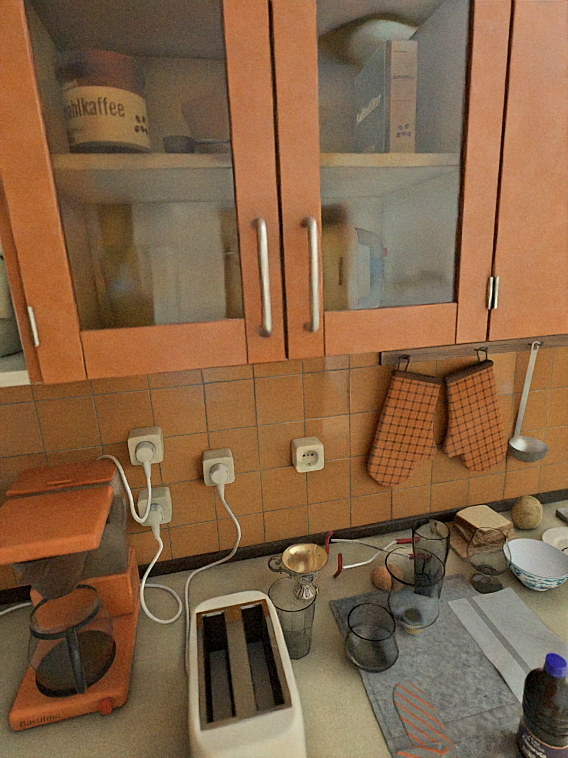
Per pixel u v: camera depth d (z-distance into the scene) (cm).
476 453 103.3
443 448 101.7
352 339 57.8
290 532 102.9
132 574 82.5
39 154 45.1
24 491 71.5
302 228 52.8
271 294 54.0
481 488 112.2
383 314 57.9
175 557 98.0
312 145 50.7
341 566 90.7
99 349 51.2
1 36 42.1
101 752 61.8
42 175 45.6
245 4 45.7
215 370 89.3
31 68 43.2
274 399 93.7
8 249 48.3
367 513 106.4
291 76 48.4
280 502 100.4
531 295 62.1
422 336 59.9
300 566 91.0
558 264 61.7
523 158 56.7
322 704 66.9
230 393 91.2
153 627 82.9
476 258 58.8
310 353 57.0
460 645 75.3
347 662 73.6
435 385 96.4
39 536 60.1
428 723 62.8
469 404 99.4
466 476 110.2
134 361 52.4
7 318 61.6
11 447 84.4
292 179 51.1
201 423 91.5
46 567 59.2
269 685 58.1
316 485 101.3
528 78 54.2
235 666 53.9
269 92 48.3
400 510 108.3
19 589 90.6
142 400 87.6
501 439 104.0
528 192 58.0
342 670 72.2
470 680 69.0
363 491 104.5
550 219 59.7
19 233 46.5
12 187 45.3
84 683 62.0
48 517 64.6
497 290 60.1
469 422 100.7
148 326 51.9
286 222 52.2
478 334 61.8
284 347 56.2
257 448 95.8
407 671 71.1
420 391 95.9
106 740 63.3
